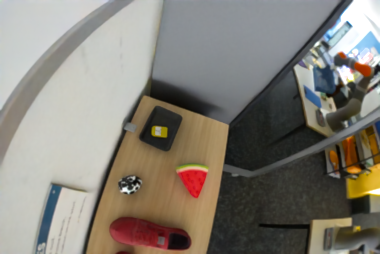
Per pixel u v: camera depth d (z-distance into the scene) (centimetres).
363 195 191.8
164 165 56.4
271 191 174.7
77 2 11.9
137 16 31.9
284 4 32.8
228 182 165.7
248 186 169.8
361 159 153.4
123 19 26.5
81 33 14.6
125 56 36.2
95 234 38.6
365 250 114.0
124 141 55.7
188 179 51.8
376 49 28.0
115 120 46.3
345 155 187.7
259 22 39.8
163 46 54.8
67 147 23.0
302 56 43.0
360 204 181.5
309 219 170.4
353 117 55.9
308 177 201.4
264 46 46.2
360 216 202.9
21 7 5.7
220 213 148.2
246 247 136.8
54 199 19.6
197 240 47.3
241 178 171.9
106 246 38.0
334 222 95.1
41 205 16.3
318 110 60.3
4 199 8.6
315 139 78.9
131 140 56.7
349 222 99.8
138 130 59.2
